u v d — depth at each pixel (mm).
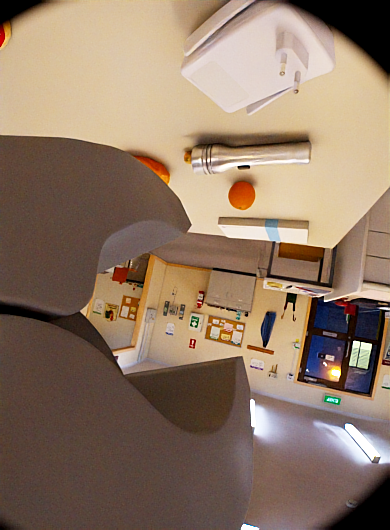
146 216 54
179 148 416
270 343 5860
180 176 512
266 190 491
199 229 838
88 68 280
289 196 493
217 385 74
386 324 5070
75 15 209
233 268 5756
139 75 280
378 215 1315
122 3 192
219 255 4715
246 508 51
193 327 6374
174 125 361
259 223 639
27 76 303
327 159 353
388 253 1273
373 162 327
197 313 6541
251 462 65
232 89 224
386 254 1276
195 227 826
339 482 2517
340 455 3207
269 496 2221
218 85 223
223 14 165
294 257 1955
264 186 478
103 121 382
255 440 3404
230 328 6202
